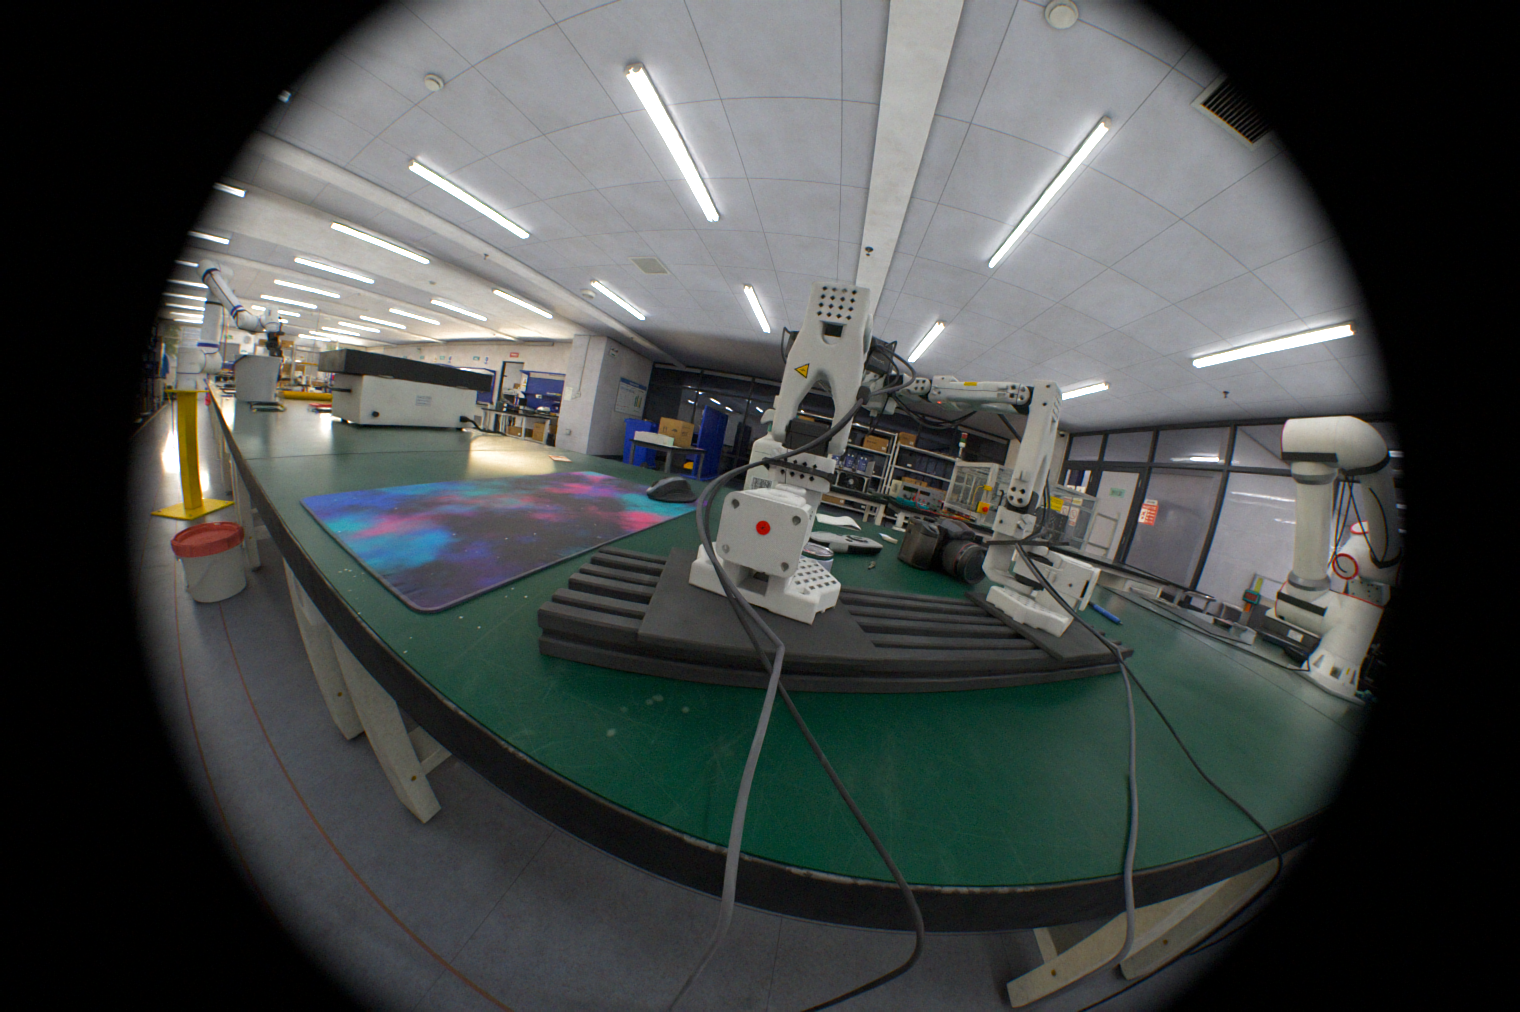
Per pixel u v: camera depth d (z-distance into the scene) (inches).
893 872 3.04
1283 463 63.05
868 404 19.78
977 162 41.06
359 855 10.33
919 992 11.76
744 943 15.99
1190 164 17.12
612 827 3.79
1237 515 74.83
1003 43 17.33
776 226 81.52
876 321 131.48
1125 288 52.52
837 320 9.53
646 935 15.16
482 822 19.04
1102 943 7.33
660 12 21.22
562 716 4.98
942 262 77.78
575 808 3.88
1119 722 6.80
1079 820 3.85
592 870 19.11
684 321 184.36
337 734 17.78
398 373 28.52
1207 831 2.54
